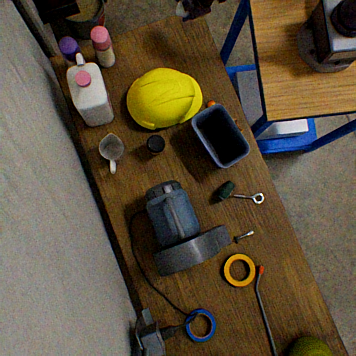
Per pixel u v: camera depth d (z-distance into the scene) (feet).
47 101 4.141
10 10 4.121
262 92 4.972
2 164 1.903
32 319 1.560
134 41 5.037
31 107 3.157
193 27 5.110
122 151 4.474
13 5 4.507
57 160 3.414
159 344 3.558
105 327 2.785
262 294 4.716
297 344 4.496
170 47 5.056
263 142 7.580
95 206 4.735
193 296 4.664
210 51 5.081
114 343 2.881
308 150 7.885
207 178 4.861
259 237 4.803
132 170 4.817
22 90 3.060
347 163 8.138
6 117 2.309
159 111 4.465
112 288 3.707
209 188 4.846
